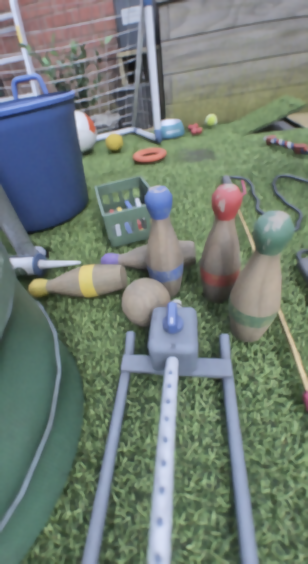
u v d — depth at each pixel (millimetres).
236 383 327
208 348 376
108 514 251
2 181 584
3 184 590
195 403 320
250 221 605
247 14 1106
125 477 262
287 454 267
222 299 407
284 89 1281
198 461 273
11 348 190
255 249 265
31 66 1695
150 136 1308
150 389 338
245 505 220
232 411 279
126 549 222
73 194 710
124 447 282
